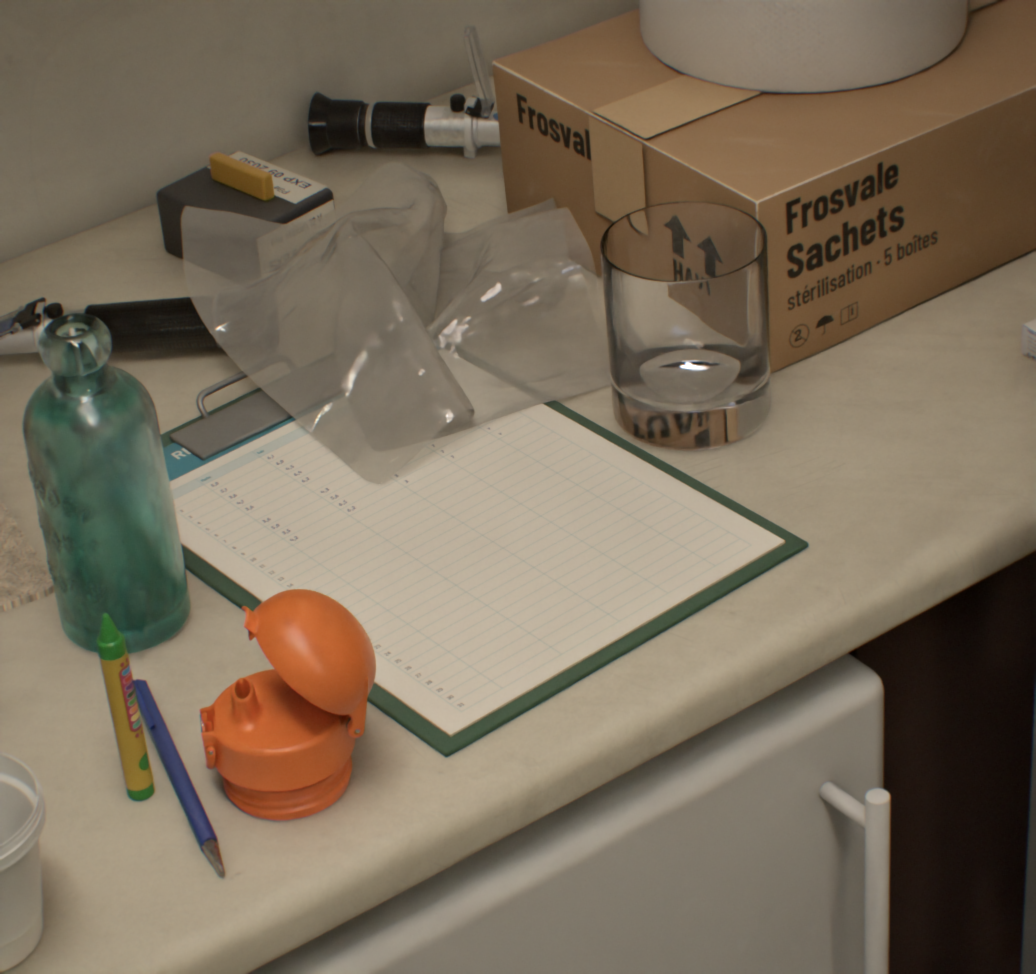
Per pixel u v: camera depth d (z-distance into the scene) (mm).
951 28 1516
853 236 1452
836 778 1335
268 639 1147
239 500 1392
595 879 1256
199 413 1474
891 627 1309
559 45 1576
